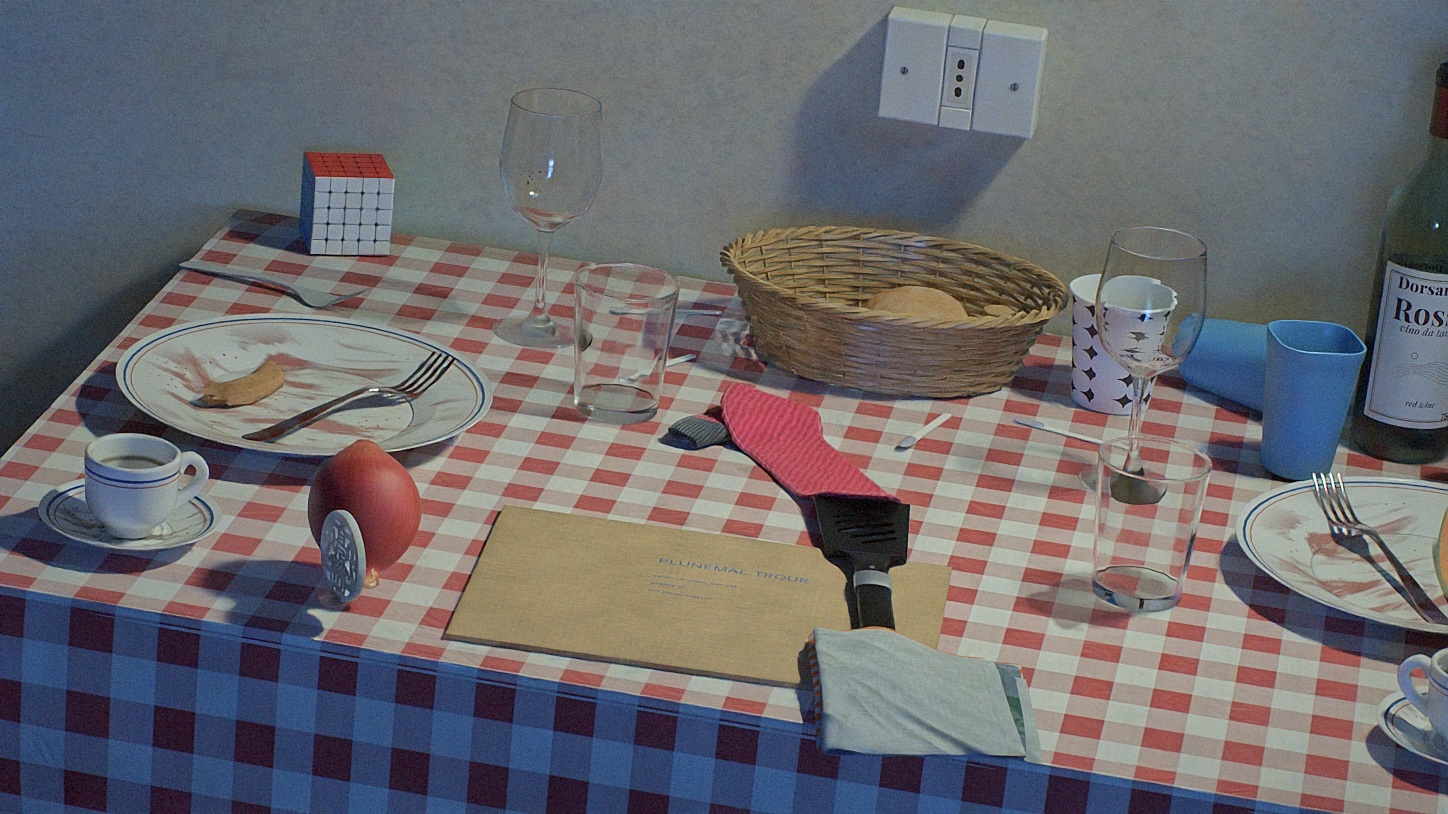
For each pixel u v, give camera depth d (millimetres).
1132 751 2520
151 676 2593
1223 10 3093
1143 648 2661
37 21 3290
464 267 3205
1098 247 3175
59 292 3366
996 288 3127
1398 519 2869
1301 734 2562
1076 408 3043
